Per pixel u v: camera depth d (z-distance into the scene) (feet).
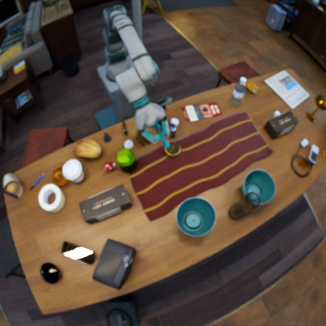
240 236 3.138
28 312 4.619
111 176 3.495
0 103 6.101
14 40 8.082
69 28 7.039
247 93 4.291
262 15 11.753
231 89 4.312
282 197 3.392
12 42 7.856
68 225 3.141
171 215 3.268
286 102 4.233
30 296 4.904
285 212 6.298
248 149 3.739
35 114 7.673
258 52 9.530
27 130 7.363
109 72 4.186
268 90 4.375
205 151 3.701
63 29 6.922
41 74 8.663
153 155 3.646
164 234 3.149
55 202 3.114
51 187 3.213
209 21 10.580
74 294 2.684
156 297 5.272
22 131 7.346
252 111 4.097
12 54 6.899
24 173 3.463
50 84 8.341
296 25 9.438
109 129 3.847
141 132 2.634
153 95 8.011
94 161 3.593
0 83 6.029
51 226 3.113
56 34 6.944
